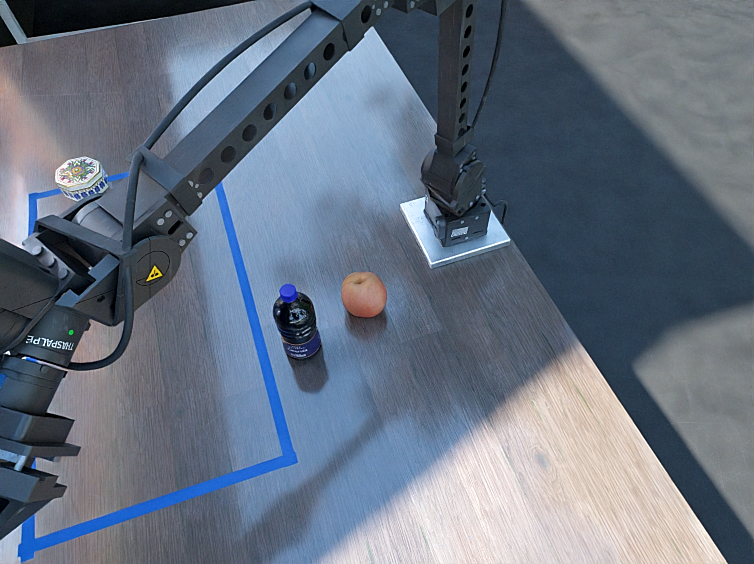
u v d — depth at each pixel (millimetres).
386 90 1302
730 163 2270
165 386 864
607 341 1794
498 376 863
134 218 415
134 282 414
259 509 753
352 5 493
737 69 2644
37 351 405
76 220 427
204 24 1486
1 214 1087
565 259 1995
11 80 1348
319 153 1177
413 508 750
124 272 396
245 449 802
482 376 863
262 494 765
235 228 1055
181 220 447
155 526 744
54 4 3117
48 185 1133
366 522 741
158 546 729
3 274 353
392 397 845
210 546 728
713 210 2121
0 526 374
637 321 1837
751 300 1878
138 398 853
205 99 1294
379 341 904
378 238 1034
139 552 726
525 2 3049
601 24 2902
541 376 862
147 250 417
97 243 396
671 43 2785
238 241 1036
